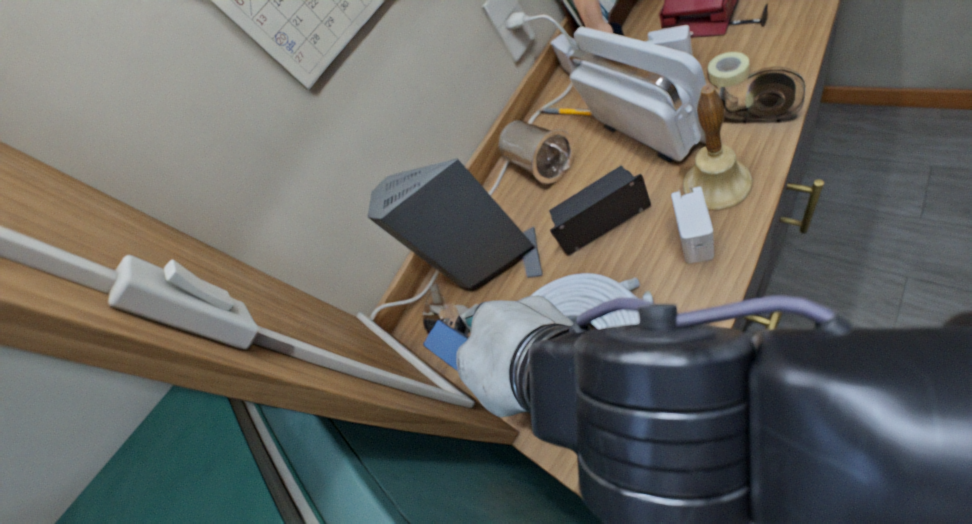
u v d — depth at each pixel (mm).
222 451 265
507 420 445
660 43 528
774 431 100
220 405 301
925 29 818
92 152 307
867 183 966
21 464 318
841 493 85
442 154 611
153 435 317
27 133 272
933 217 842
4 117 259
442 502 253
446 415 328
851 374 89
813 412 92
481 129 656
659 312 136
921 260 820
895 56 909
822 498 88
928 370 83
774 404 101
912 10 802
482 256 513
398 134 543
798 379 96
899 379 84
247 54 376
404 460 287
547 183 598
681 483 106
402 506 220
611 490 119
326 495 229
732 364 109
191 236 384
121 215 289
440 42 545
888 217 901
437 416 310
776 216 479
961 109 904
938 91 904
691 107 410
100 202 284
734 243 400
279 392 200
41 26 260
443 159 616
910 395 81
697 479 105
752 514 105
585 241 499
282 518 208
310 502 230
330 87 453
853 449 84
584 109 634
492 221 472
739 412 108
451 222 451
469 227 467
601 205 453
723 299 380
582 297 414
